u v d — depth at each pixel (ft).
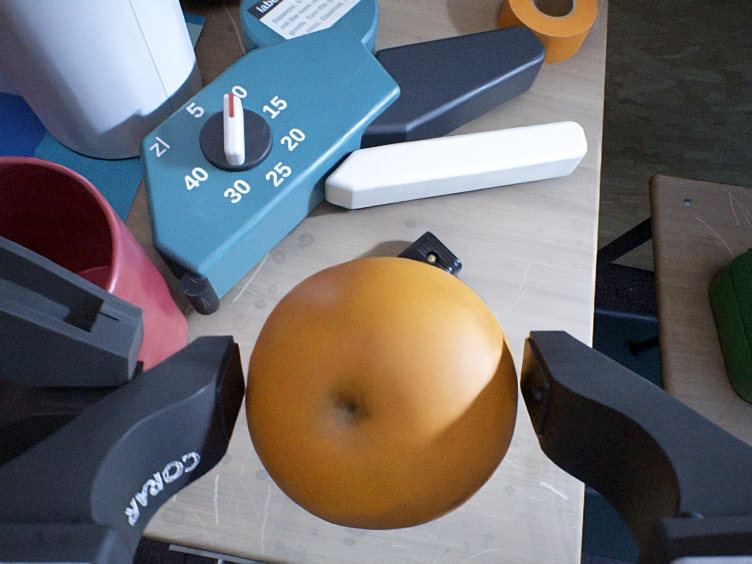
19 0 0.678
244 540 0.811
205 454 0.408
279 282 0.955
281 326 0.434
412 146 0.942
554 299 0.980
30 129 1.019
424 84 0.978
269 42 0.969
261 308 0.936
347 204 0.956
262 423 0.421
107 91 0.848
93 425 0.356
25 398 0.419
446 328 0.406
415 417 0.383
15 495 0.303
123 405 0.374
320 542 0.818
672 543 0.234
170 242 0.818
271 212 0.861
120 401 0.379
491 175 0.962
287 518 0.826
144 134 0.964
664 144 2.873
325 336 0.405
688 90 2.518
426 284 0.432
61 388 0.423
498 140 0.959
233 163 0.848
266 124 0.884
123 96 0.870
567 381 0.388
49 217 0.760
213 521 0.817
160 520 0.812
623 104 2.674
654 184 1.956
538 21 1.111
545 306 0.975
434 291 0.428
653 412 0.355
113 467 0.338
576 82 1.156
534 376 0.429
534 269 0.998
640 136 2.853
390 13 1.185
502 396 0.423
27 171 0.656
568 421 0.390
